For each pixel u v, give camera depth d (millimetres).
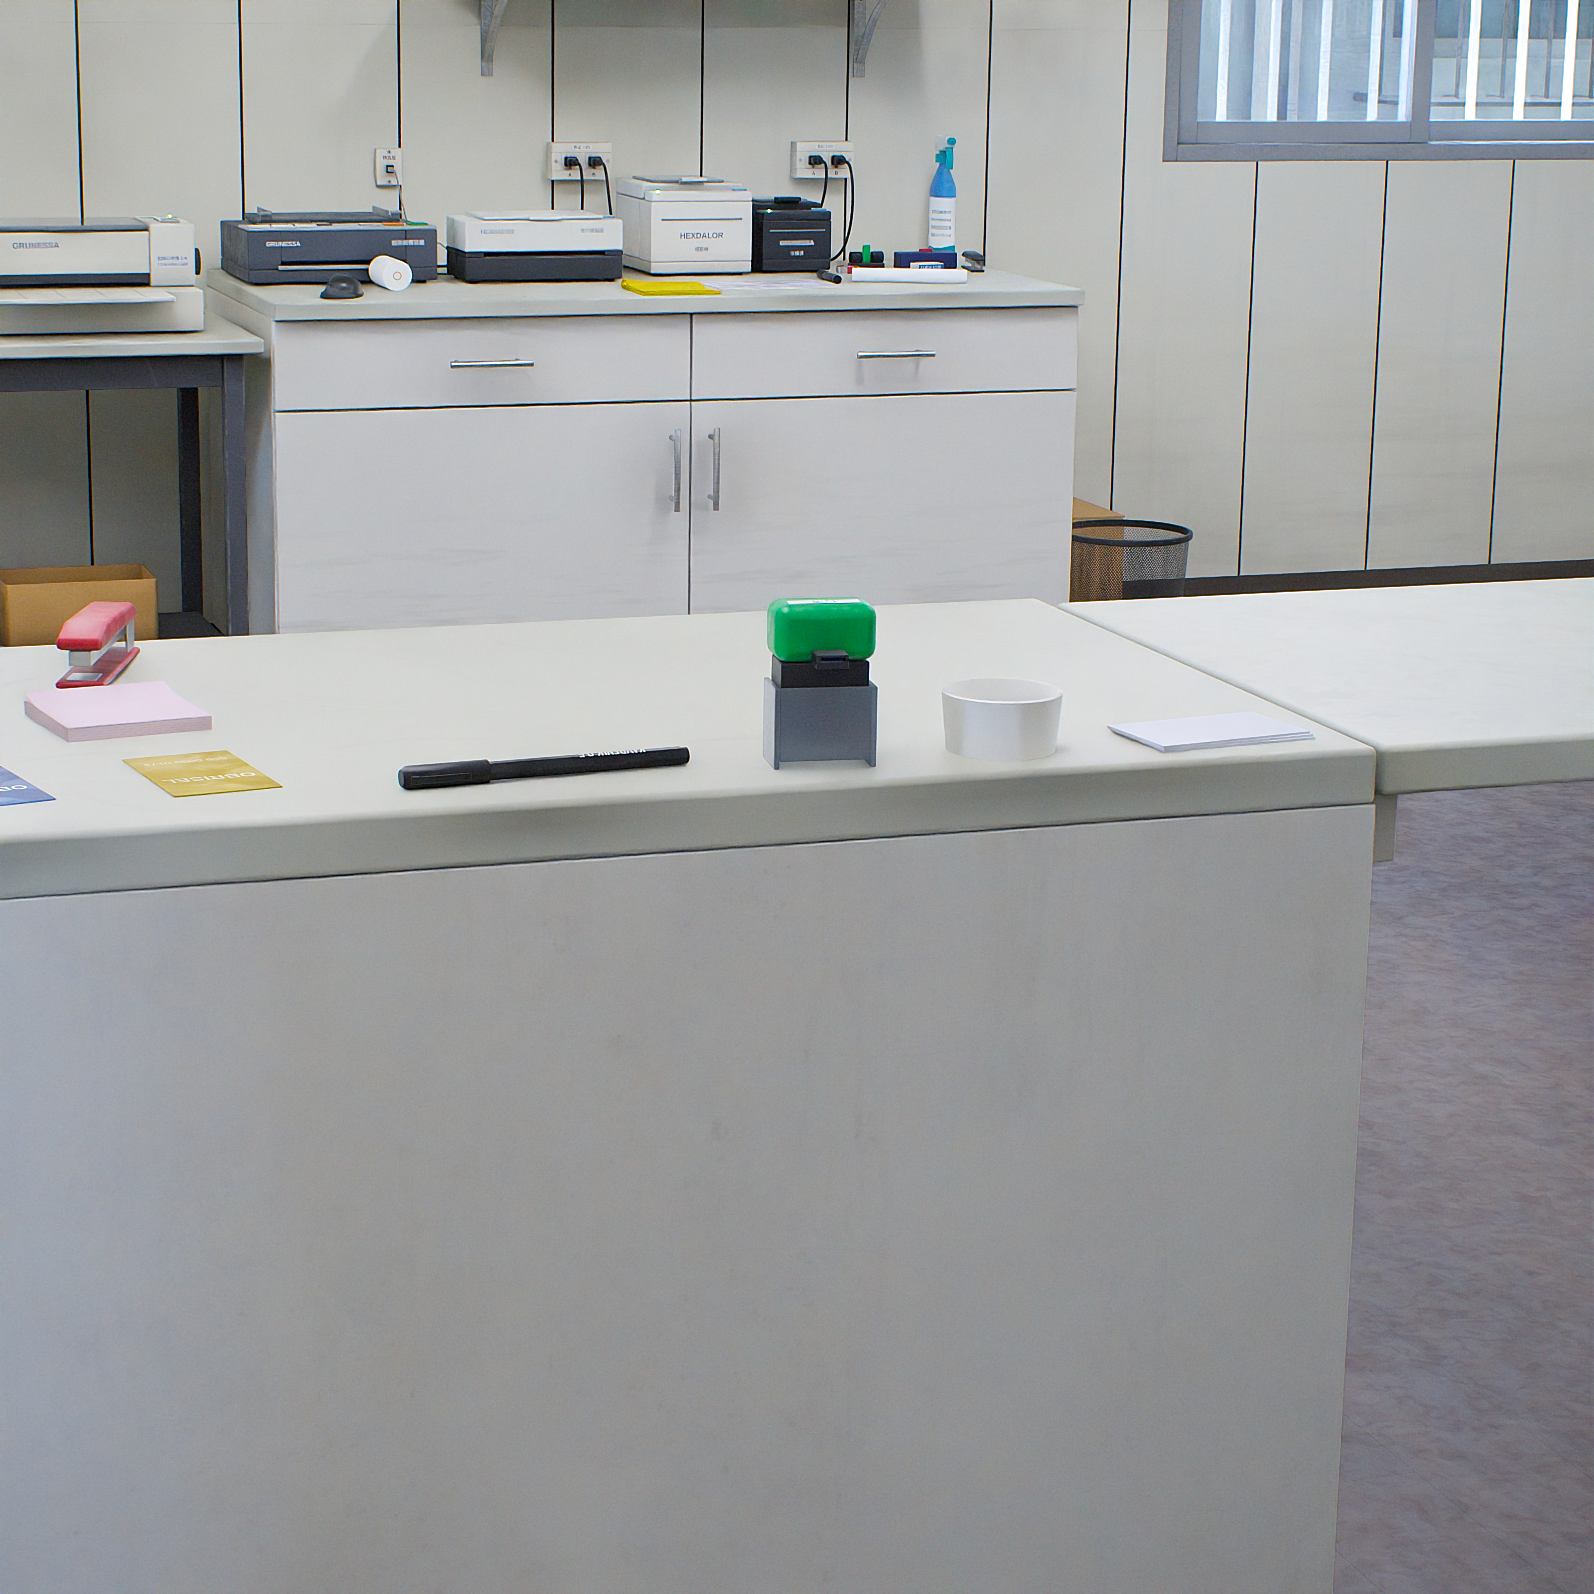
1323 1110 1886
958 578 6741
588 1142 1752
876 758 1806
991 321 6647
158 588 6907
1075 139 7318
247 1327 1716
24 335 6188
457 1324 1751
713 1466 1815
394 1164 1722
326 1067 1699
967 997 1803
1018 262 7337
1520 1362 3615
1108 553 6802
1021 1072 1822
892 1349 1833
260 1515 1740
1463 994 4888
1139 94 7342
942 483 6687
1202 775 1818
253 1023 1683
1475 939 5162
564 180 6989
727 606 6602
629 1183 1764
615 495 6484
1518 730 1904
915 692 1967
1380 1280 3832
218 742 1819
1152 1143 1857
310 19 6760
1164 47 7337
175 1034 1671
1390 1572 3142
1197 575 7630
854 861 1765
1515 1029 4733
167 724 1836
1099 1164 1849
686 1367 1797
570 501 6458
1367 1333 3684
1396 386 7685
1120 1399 1885
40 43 6609
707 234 6795
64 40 6622
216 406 6772
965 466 6695
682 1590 1825
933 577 6724
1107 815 1805
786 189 7141
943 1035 1803
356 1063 1704
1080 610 2229
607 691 1957
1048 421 6729
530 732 1853
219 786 1722
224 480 6270
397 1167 1723
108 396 6794
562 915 1721
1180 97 7386
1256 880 1842
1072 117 7305
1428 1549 3188
